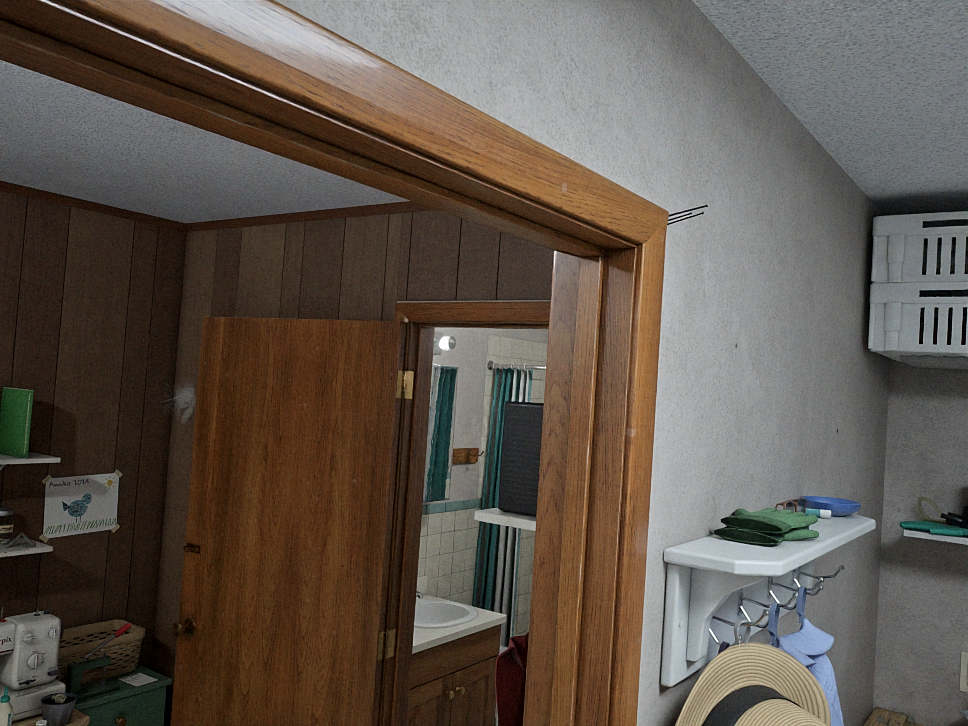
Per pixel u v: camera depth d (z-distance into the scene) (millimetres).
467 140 765
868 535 2419
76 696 2572
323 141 701
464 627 3575
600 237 1041
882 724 2411
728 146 1363
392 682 2664
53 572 3010
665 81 1152
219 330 3031
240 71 565
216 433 3005
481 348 4442
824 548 1342
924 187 2121
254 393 2926
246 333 2964
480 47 800
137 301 3241
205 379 3050
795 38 1320
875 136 1759
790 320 1690
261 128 647
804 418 1803
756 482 1545
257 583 2862
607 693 1072
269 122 653
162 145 2214
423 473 2754
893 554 2562
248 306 3150
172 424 3377
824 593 2006
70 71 541
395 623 2666
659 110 1139
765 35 1317
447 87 761
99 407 3130
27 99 1898
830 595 2058
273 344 2897
